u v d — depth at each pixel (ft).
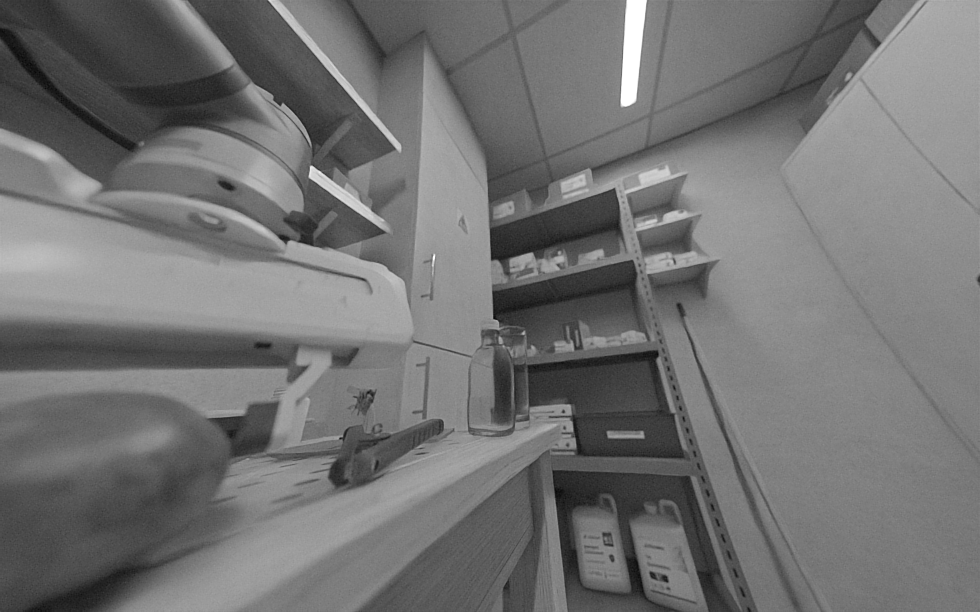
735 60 4.781
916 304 3.473
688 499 4.027
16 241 0.339
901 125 3.341
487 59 4.394
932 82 3.107
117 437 0.257
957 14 2.956
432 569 0.584
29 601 0.238
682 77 4.889
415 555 0.397
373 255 2.959
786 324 4.262
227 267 0.437
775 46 4.704
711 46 4.559
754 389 4.148
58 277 0.335
